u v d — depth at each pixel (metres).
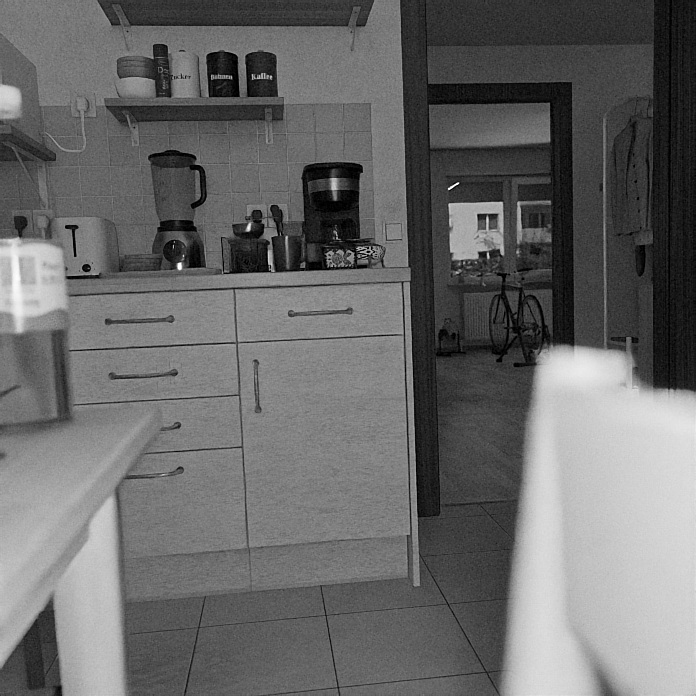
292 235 1.911
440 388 5.618
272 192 2.394
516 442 3.651
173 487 1.864
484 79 4.247
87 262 2.031
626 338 4.132
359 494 1.925
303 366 1.877
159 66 2.140
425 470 2.529
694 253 2.433
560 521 0.189
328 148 2.404
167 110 2.196
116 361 1.819
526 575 0.200
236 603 1.907
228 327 1.845
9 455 0.503
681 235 2.495
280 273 1.827
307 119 2.387
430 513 2.544
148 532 1.866
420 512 2.540
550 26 3.959
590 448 0.170
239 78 2.350
